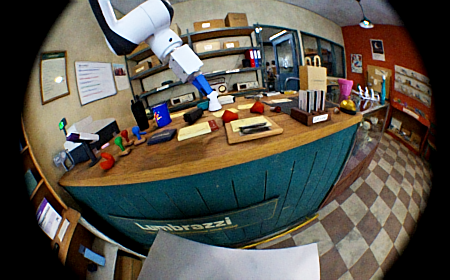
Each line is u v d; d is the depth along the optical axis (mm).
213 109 576
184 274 123
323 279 216
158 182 271
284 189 398
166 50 247
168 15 160
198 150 280
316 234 590
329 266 289
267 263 138
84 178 208
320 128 272
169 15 162
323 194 570
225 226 440
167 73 1740
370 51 1013
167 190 288
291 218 609
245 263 147
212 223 408
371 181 685
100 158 330
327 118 297
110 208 317
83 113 520
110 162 255
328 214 696
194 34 1294
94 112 672
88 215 339
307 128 283
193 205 347
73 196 248
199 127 383
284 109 439
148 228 393
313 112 290
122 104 1168
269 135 282
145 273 100
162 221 364
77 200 268
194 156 260
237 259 157
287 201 458
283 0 1217
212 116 506
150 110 1643
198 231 436
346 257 264
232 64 1882
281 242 645
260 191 369
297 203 507
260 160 293
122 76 1127
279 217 540
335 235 493
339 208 685
